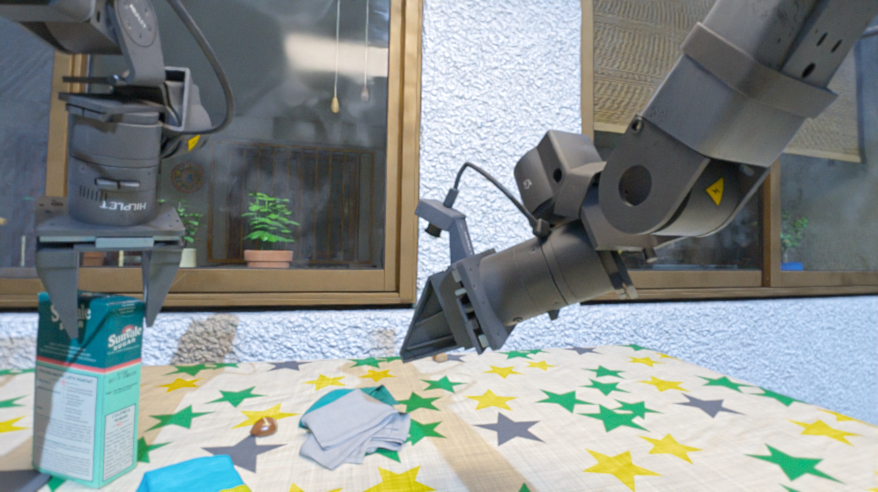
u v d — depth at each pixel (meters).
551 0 1.004
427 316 0.338
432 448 0.424
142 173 0.310
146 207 0.326
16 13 0.226
